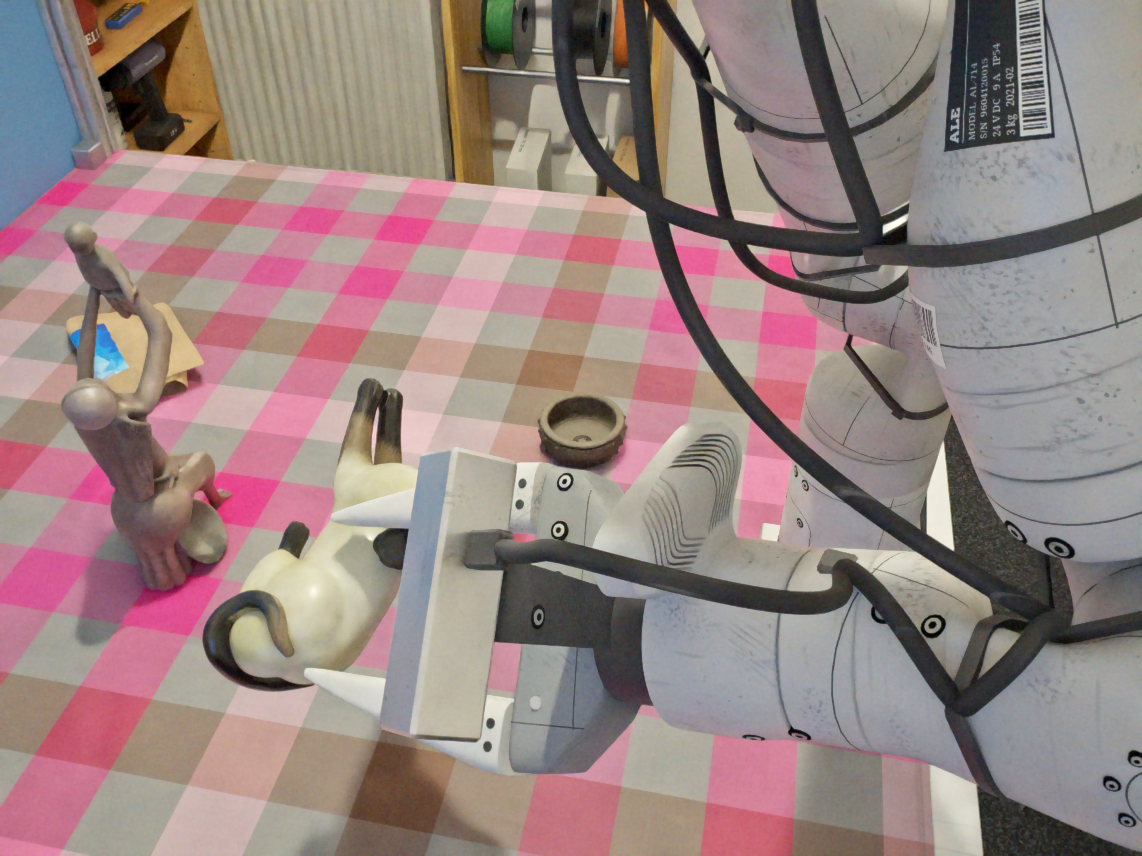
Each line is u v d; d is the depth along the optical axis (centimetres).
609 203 126.6
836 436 65.3
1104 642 29.2
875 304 58.2
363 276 114.8
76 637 78.1
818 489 68.8
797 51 33.3
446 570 32.3
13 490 89.9
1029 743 30.1
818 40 28.5
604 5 210.1
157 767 70.0
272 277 114.7
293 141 250.2
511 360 103.3
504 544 30.8
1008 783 31.7
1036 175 24.0
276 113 246.2
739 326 107.5
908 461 65.0
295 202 127.1
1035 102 23.6
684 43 38.7
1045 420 26.0
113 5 225.6
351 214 124.9
